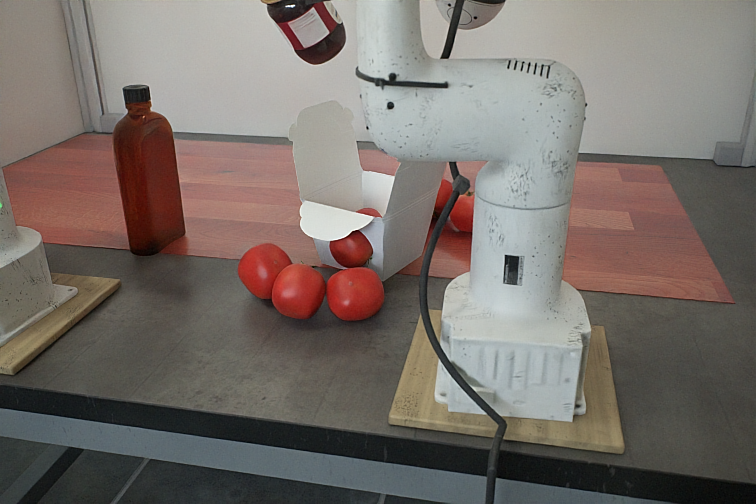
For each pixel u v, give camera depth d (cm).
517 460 56.1
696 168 124.5
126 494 162.8
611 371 64.5
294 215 103.7
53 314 74.6
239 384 64.4
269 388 63.8
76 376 65.7
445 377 60.2
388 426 58.7
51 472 139.8
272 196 111.4
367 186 93.4
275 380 65.0
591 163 127.2
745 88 123.3
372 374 65.8
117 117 148.0
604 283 82.7
